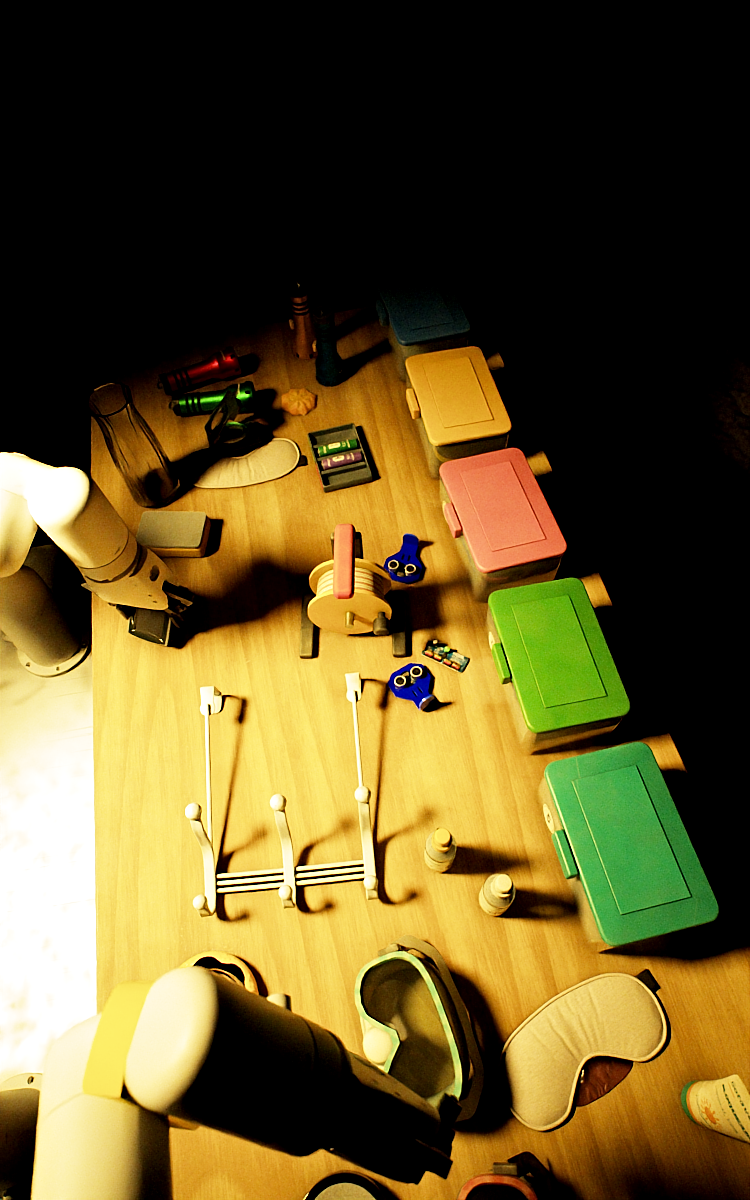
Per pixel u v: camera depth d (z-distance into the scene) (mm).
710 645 1824
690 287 2550
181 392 1323
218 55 3657
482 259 2684
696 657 1809
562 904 847
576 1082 752
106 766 960
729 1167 715
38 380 2450
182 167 3117
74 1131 407
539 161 3015
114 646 1054
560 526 1129
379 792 926
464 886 862
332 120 3267
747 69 2734
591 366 2364
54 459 2257
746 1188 706
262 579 1103
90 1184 385
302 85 3453
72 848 1071
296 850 893
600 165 2980
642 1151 724
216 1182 727
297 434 1255
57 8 4041
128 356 1382
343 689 1003
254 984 803
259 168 3084
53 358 2505
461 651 1025
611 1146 727
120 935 851
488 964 818
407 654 1026
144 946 843
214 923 853
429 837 845
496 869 871
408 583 1083
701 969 805
